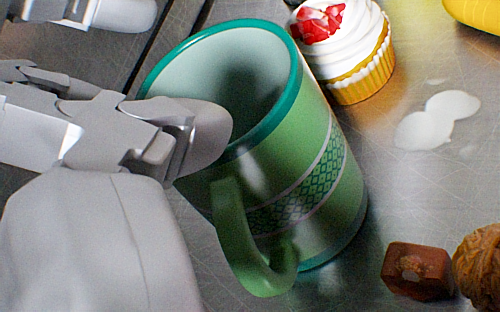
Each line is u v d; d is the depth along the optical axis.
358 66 0.506
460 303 0.417
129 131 0.247
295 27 0.512
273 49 0.443
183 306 0.186
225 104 0.479
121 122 0.251
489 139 0.468
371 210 0.474
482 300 0.388
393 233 0.459
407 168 0.481
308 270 0.469
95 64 0.556
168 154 0.250
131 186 0.211
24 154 0.355
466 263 0.392
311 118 0.412
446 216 0.451
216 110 0.294
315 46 0.503
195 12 0.645
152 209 0.206
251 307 0.471
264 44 0.444
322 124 0.422
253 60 0.459
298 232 0.440
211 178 0.401
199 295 0.193
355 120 0.520
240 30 0.444
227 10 0.645
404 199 0.469
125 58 0.580
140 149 0.238
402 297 0.433
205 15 0.657
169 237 0.200
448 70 0.512
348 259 0.462
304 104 0.406
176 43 0.625
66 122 0.350
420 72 0.521
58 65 0.529
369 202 0.478
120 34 0.576
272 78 0.465
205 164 0.293
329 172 0.431
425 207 0.460
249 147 0.391
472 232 0.438
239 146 0.389
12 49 0.499
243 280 0.400
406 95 0.514
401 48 0.540
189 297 0.189
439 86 0.507
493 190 0.448
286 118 0.396
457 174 0.464
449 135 0.482
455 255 0.404
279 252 0.443
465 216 0.446
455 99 0.495
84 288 0.178
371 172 0.491
